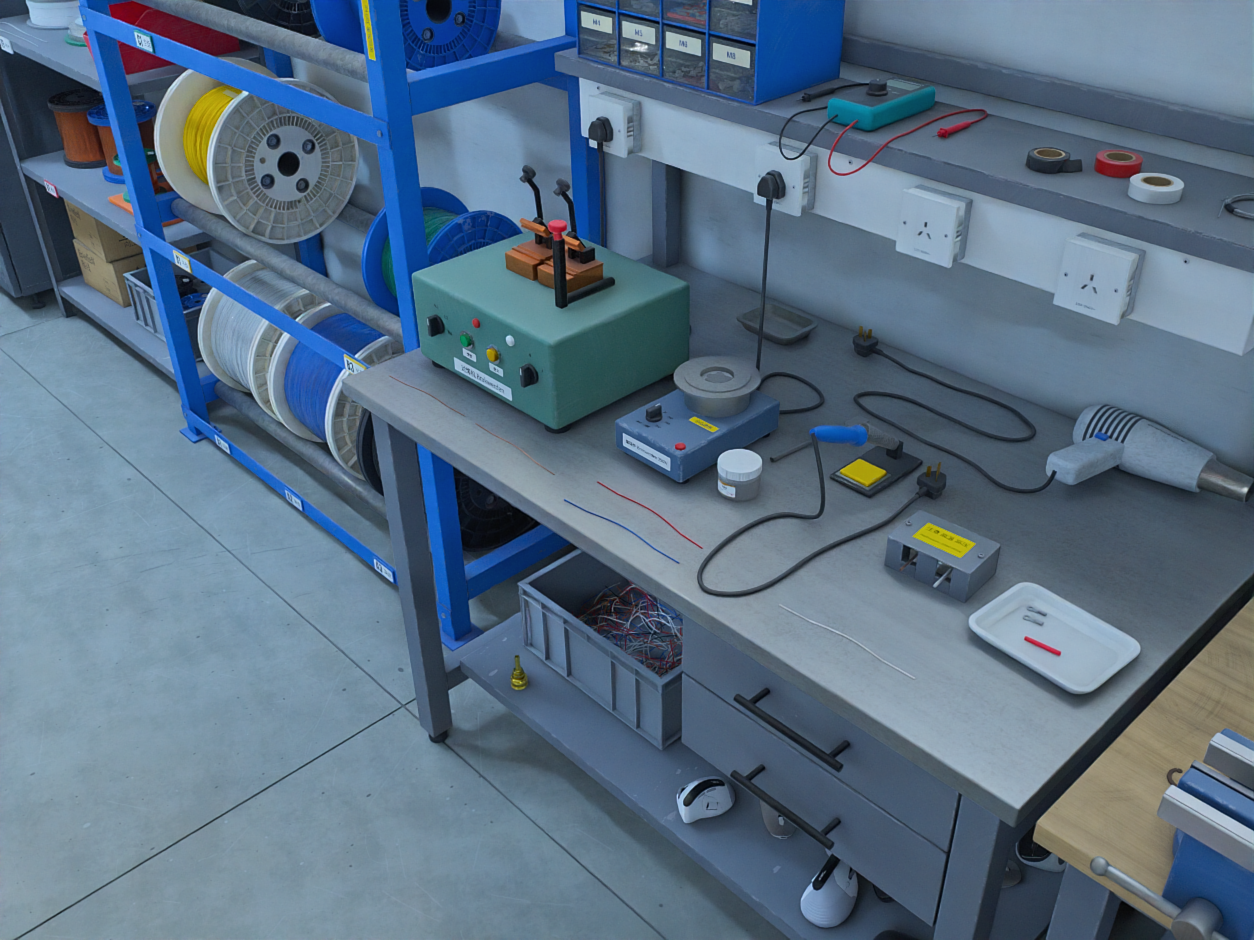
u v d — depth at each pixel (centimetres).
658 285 194.2
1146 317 147.8
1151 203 145.0
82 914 217.3
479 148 279.2
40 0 358.4
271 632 280.4
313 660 272.2
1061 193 148.6
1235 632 148.2
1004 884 195.2
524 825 232.3
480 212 248.8
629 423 180.1
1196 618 150.5
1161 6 156.7
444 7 230.7
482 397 199.3
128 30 273.0
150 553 306.5
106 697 263.4
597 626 243.1
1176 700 138.7
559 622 230.3
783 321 219.7
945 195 160.3
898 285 206.0
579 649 231.0
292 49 240.0
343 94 313.7
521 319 184.9
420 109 213.2
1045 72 171.8
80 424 360.0
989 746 133.4
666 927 213.0
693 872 222.6
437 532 259.5
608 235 257.4
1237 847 102.0
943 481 171.8
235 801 238.5
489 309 188.1
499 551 278.9
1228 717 136.4
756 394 186.6
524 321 184.3
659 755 221.3
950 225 158.5
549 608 233.3
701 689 166.7
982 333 197.3
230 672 269.4
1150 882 118.2
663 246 238.6
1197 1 153.3
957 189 160.3
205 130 296.5
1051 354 189.3
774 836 205.5
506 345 187.2
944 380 201.3
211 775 244.2
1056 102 168.2
